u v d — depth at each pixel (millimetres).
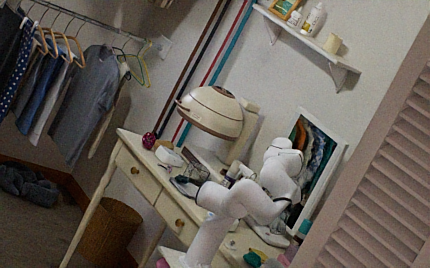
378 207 1901
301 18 4648
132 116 5706
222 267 3961
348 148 4314
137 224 5208
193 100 4589
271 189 3519
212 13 5291
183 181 4365
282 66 4798
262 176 3520
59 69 5305
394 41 4264
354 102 4358
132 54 5619
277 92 4777
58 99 5824
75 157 5459
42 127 5353
